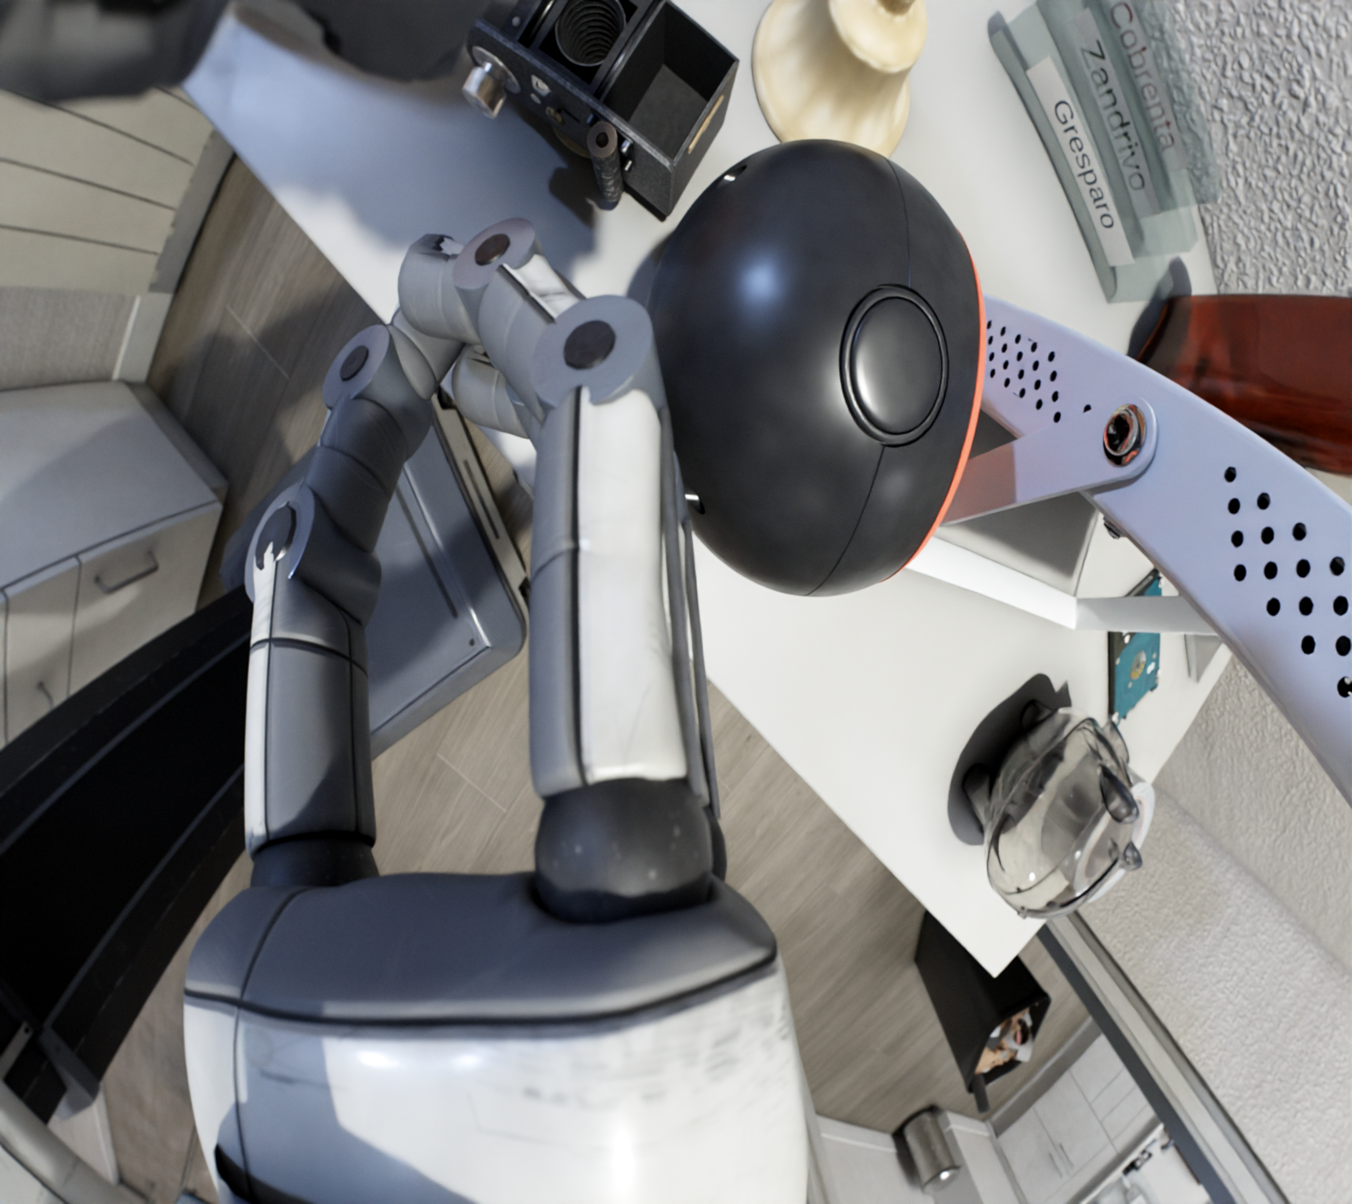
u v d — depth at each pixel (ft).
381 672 2.457
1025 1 0.530
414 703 2.586
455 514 2.425
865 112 0.513
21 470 0.874
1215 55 0.477
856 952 5.732
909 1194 7.487
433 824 3.775
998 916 1.373
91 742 0.850
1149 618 0.808
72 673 1.277
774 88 0.523
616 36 0.393
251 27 0.290
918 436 0.302
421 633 2.457
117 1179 4.360
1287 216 0.550
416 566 2.329
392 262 0.502
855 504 0.318
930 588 0.902
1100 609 0.929
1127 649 1.092
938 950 5.427
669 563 0.184
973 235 0.682
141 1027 3.519
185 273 1.772
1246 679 1.511
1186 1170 6.886
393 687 2.507
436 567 2.365
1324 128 0.380
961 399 0.300
